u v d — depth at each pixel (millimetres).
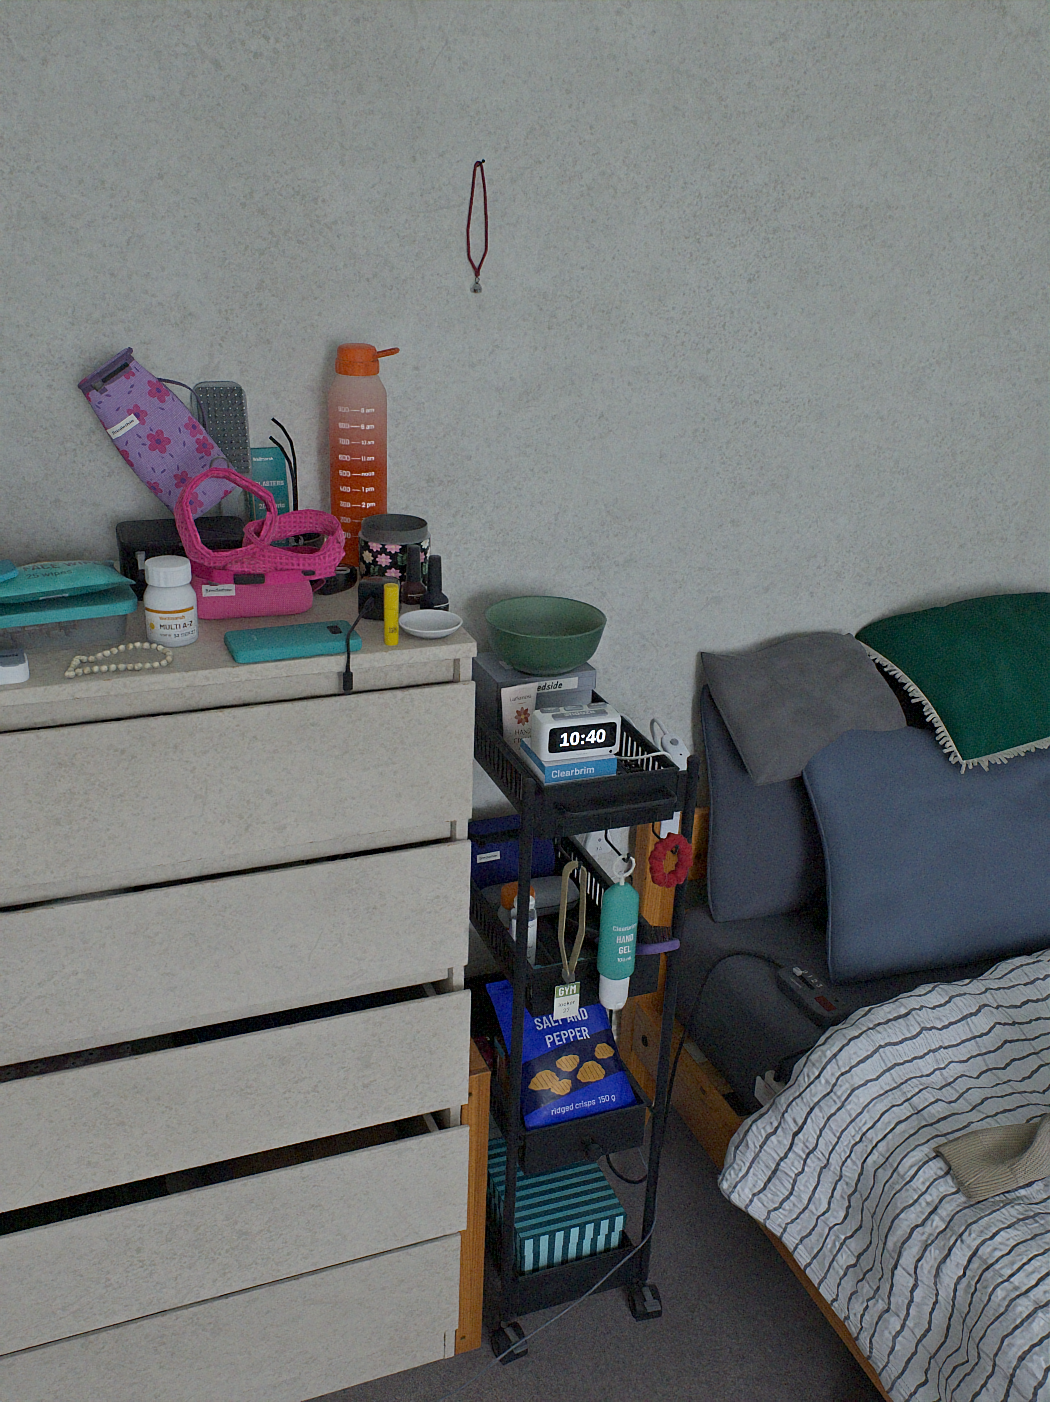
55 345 1608
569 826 1648
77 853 1413
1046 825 2014
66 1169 1545
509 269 1774
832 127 1864
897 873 1957
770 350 1964
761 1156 1774
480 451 1859
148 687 1371
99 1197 1669
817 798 2017
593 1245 1980
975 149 1959
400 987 1682
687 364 1923
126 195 1573
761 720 2015
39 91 1502
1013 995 1851
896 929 1936
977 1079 1758
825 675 2053
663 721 2155
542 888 1964
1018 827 2000
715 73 1774
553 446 1896
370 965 1608
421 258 1726
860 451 2091
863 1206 1685
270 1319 1770
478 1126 1798
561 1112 1851
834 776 2009
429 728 1511
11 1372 1647
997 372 2128
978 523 2233
